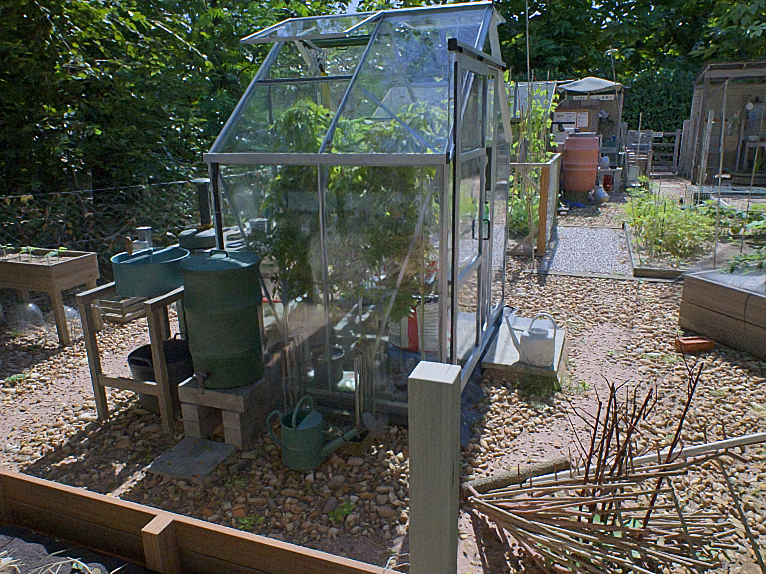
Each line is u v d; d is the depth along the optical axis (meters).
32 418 3.121
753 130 13.062
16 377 3.594
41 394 3.399
